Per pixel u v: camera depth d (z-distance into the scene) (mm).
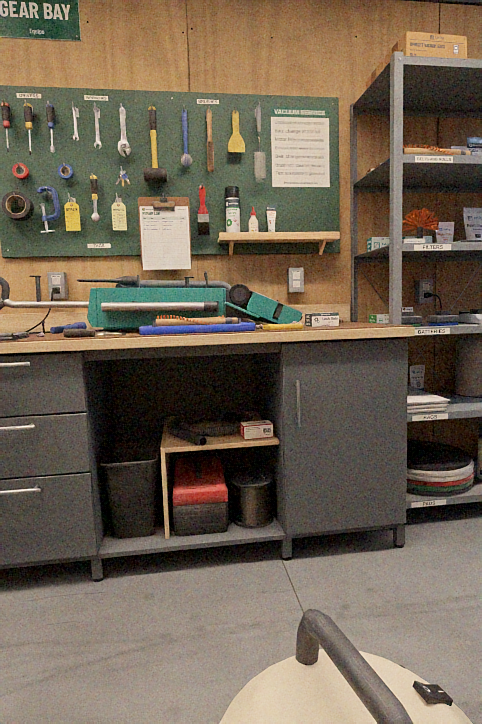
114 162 2013
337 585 1551
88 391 1568
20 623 1409
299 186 2143
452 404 2033
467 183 2203
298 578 1598
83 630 1369
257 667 1207
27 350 1447
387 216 2242
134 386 2114
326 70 2123
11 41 1920
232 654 1255
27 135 1950
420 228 2008
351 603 1454
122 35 1980
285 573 1631
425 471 1959
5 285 1789
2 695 1143
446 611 1403
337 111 2131
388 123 2193
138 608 1463
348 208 2209
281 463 1691
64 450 1522
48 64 1950
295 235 2057
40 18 1924
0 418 1482
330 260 2224
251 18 2050
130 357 1545
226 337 1535
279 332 1561
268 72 2086
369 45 2139
